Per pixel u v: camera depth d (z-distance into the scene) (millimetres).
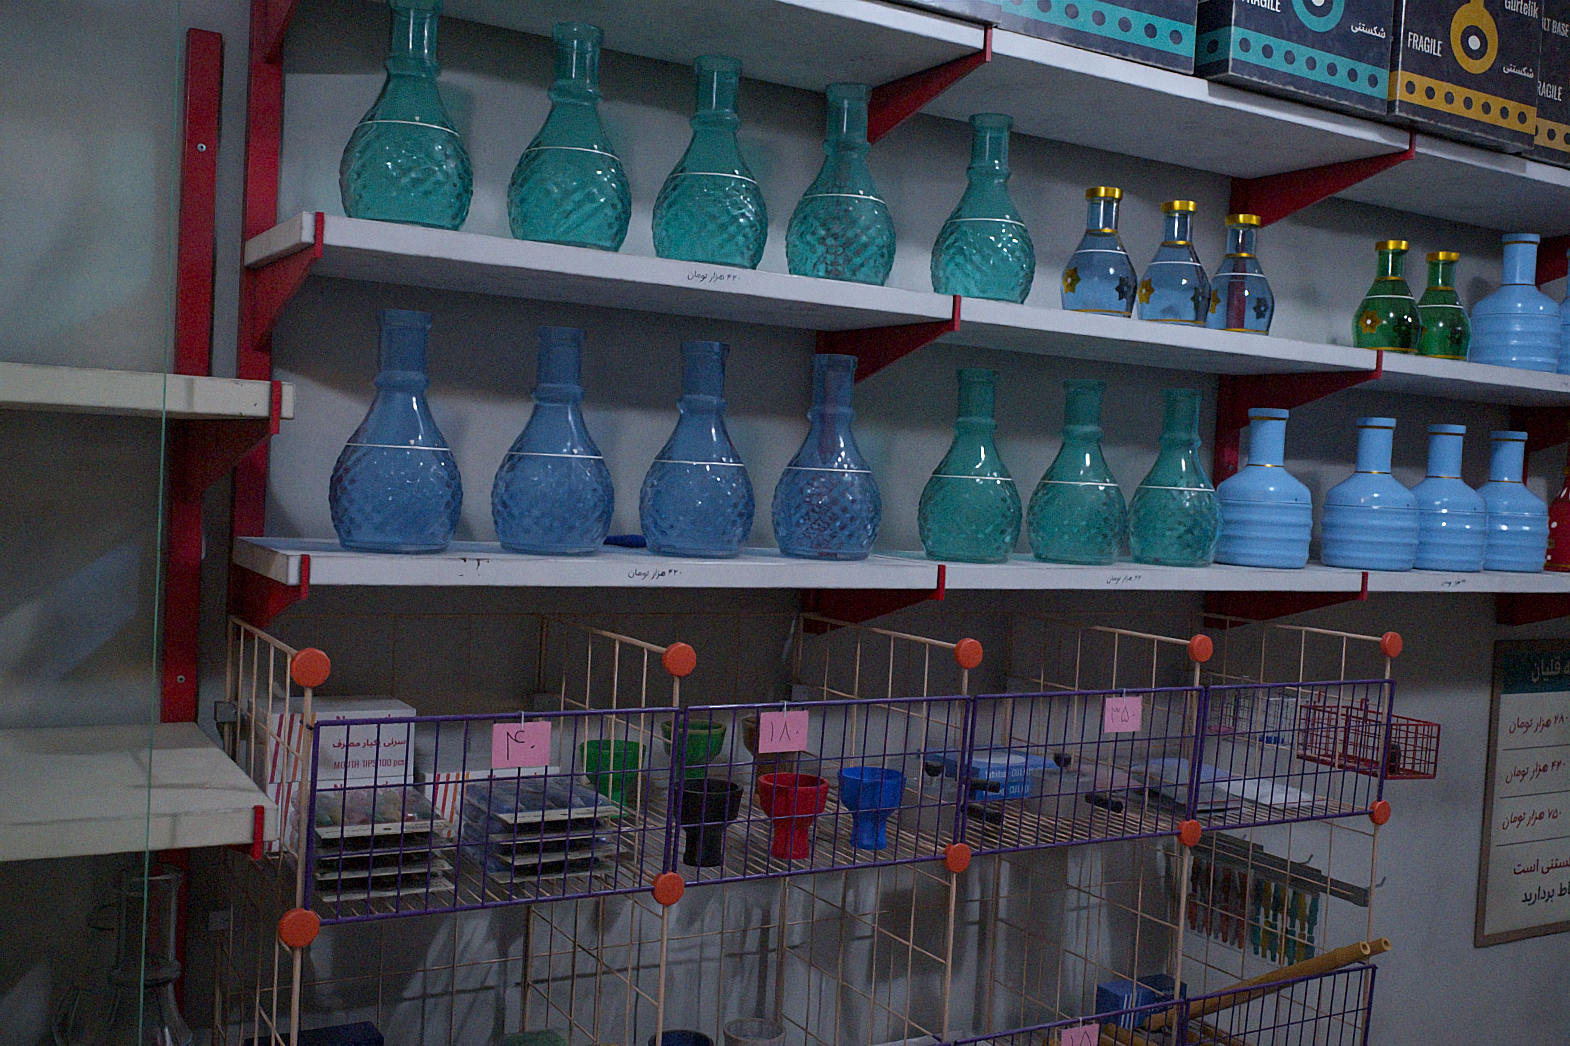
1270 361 2044
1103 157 2189
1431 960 2680
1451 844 2690
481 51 1713
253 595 1546
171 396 1170
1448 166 2146
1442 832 2675
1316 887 2085
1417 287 2557
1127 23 1787
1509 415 2704
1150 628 2289
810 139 1938
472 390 1730
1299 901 2131
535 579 1485
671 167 1841
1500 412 2691
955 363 2075
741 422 1911
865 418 2005
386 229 1391
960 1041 1640
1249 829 2424
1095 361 2203
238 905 1631
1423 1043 2682
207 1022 1622
